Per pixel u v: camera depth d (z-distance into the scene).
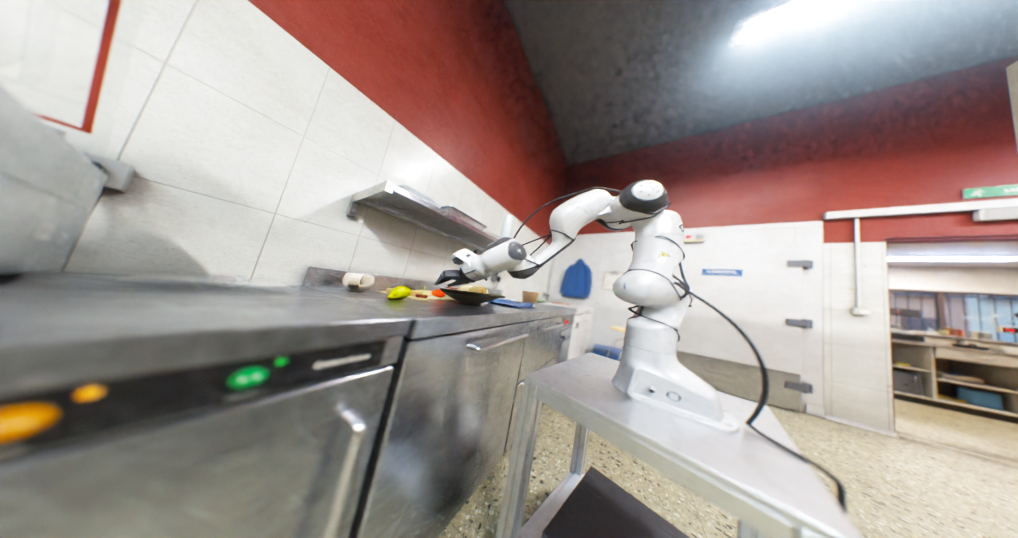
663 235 0.486
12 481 0.121
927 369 2.206
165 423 0.165
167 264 0.517
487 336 0.540
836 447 1.198
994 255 2.857
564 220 0.540
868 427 1.476
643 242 0.515
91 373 0.135
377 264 0.949
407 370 0.344
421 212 0.924
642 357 0.455
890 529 0.728
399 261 1.038
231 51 0.562
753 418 0.352
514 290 2.145
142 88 0.469
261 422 0.206
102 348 0.137
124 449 0.149
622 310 2.463
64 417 0.131
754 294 1.866
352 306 0.386
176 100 0.504
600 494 0.544
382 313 0.348
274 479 0.219
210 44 0.535
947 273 3.500
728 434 0.339
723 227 2.141
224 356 0.180
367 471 0.327
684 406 0.390
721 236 2.134
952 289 3.447
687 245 2.207
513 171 1.888
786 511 0.215
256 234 0.634
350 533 0.316
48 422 0.127
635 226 0.552
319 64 0.713
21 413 0.120
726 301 1.952
